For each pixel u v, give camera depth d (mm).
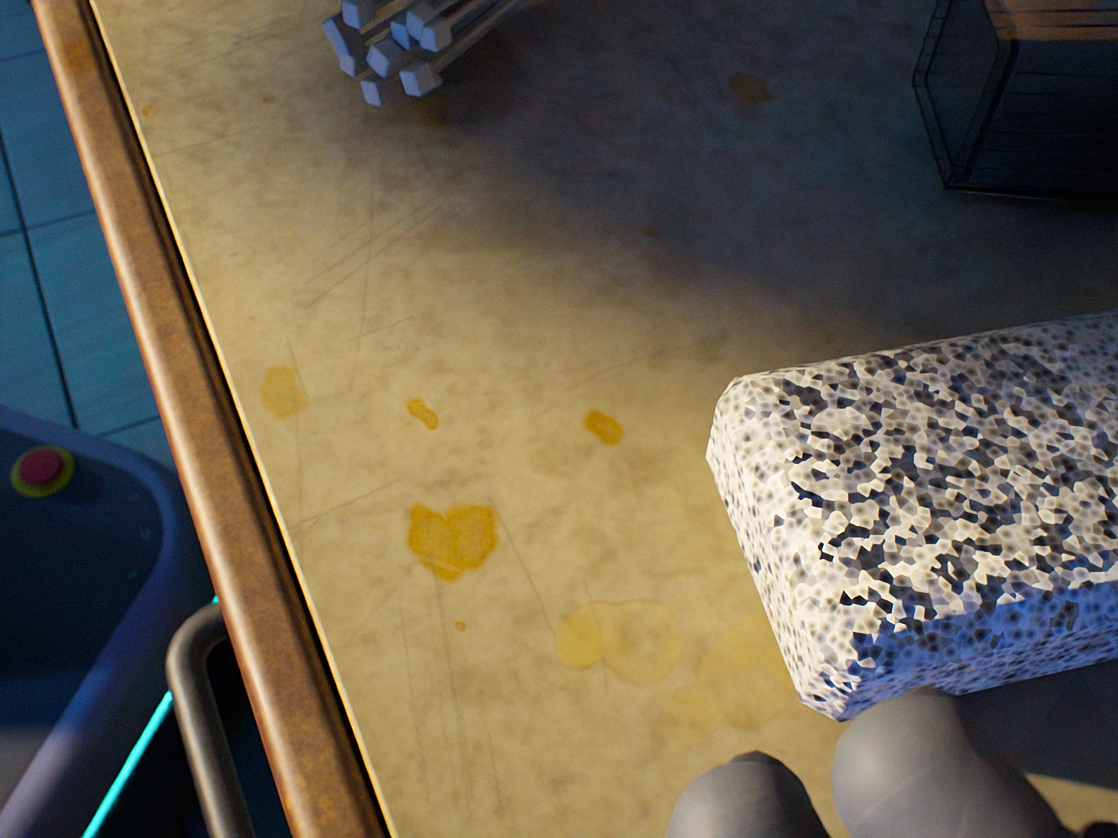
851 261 228
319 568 187
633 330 217
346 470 198
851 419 178
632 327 217
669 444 202
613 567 188
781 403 180
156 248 226
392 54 234
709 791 90
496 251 227
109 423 1313
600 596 185
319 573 187
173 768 995
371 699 175
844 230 232
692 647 180
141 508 959
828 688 165
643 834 164
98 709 867
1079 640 167
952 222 234
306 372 210
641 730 173
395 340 214
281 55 260
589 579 187
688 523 193
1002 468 173
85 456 987
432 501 195
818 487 171
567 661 179
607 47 264
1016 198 238
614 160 243
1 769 834
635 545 190
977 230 233
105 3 270
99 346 1376
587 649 180
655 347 214
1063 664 173
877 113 253
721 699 176
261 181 237
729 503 188
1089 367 185
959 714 79
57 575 923
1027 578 163
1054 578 163
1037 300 223
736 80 258
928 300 222
